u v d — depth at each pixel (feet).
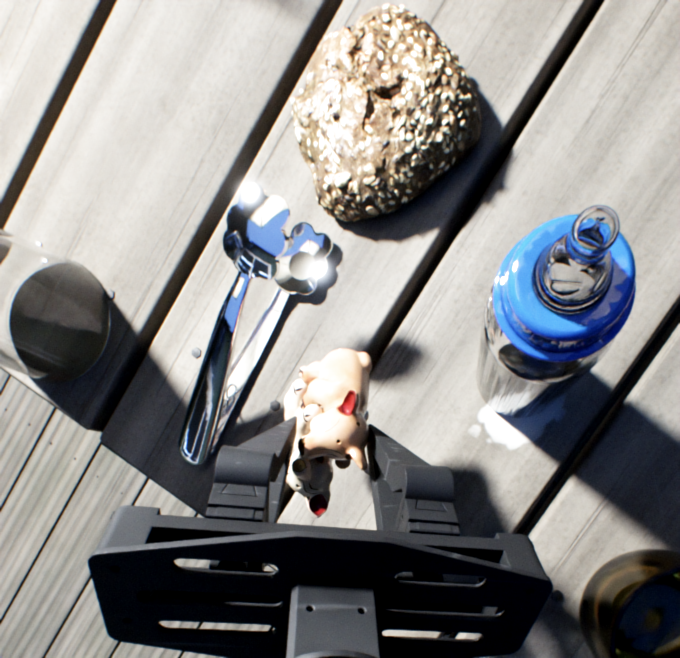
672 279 0.987
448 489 0.641
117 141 1.155
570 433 1.032
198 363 1.152
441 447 1.076
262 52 1.091
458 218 1.087
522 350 0.615
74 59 1.171
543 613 1.061
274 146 1.098
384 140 0.952
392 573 0.539
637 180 0.987
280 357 1.121
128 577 0.514
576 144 1.001
